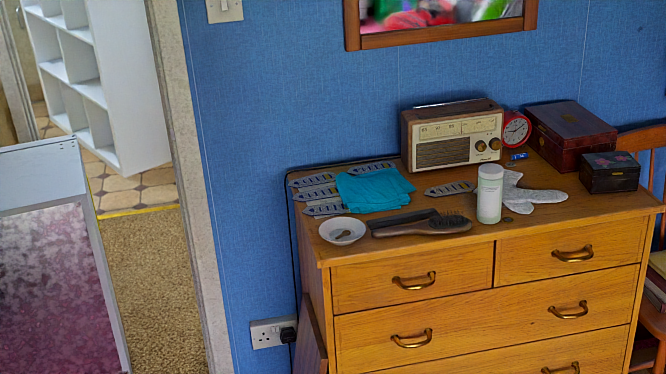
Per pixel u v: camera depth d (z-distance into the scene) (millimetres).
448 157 1917
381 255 1628
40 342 2064
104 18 3546
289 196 2051
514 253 1721
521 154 1971
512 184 1838
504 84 2028
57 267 1990
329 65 1899
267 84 1888
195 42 1801
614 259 1793
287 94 1912
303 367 1947
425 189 1857
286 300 2213
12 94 3138
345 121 1981
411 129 1863
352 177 1899
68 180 2008
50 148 2216
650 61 2089
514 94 2048
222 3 1758
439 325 1776
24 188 1980
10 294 1974
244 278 2146
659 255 2118
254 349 2231
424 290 1717
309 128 1969
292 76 1892
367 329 1736
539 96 2068
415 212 1752
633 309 1886
